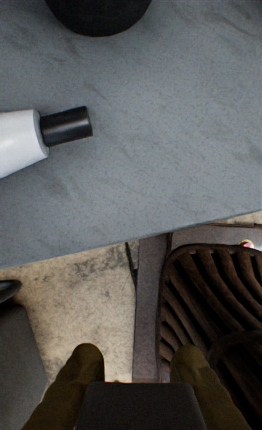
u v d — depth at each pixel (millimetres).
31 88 206
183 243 901
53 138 180
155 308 970
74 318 1109
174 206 206
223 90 206
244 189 206
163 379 903
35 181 206
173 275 831
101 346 1109
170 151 206
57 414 126
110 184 206
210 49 205
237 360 395
